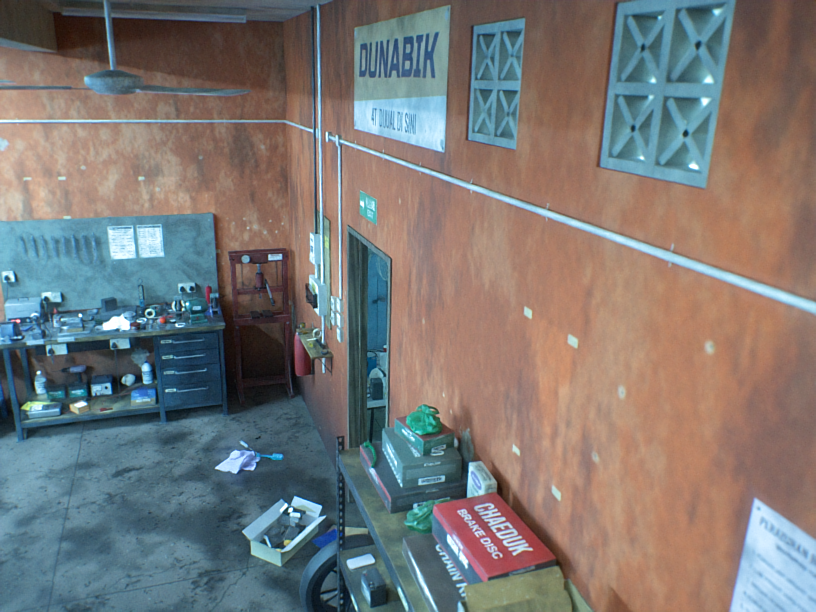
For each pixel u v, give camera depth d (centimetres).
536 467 225.2
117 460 546.3
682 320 154.3
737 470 142.3
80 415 580.6
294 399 656.4
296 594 408.0
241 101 604.6
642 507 173.6
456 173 267.4
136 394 599.7
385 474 268.7
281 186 638.5
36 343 545.3
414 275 323.9
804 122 120.8
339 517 311.3
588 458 195.3
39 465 537.0
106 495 500.4
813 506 125.5
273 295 668.5
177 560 434.7
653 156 160.4
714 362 146.0
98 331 562.4
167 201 610.8
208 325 586.8
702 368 149.6
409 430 269.3
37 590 406.8
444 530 225.3
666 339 159.9
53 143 568.3
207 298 636.7
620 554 184.3
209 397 611.2
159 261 620.4
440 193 284.7
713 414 147.6
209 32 579.6
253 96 606.4
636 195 165.9
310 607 356.7
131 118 581.0
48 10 518.7
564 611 181.6
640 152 176.6
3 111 550.0
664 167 157.5
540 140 205.9
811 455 125.0
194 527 466.9
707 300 146.5
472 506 231.8
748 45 130.8
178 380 597.4
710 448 149.2
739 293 138.0
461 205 265.3
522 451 233.7
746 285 133.5
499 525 222.0
